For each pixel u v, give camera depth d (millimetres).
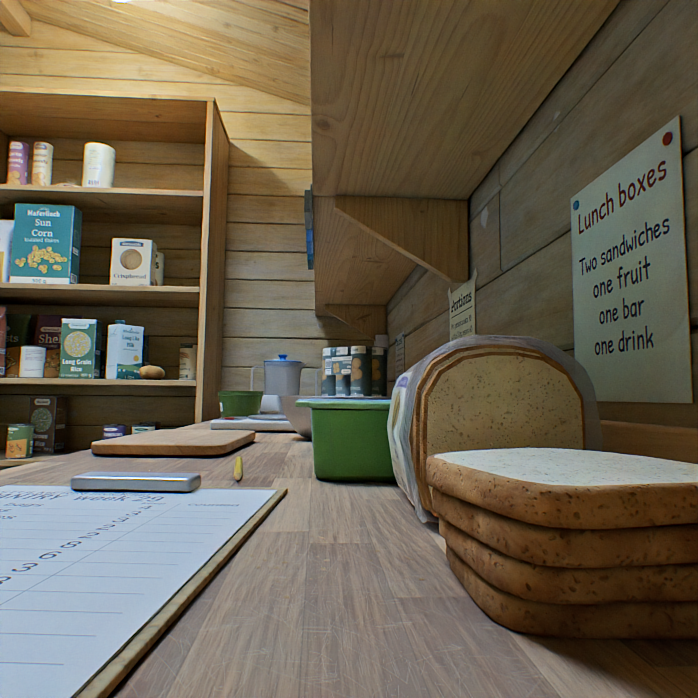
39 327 1879
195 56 2027
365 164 704
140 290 1715
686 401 332
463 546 201
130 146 2081
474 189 785
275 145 2122
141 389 2001
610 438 383
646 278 374
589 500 152
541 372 317
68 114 1883
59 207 1761
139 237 2052
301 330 2063
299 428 877
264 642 163
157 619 170
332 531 297
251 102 2131
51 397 1857
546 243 555
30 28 2091
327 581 217
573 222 484
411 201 818
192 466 555
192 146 2099
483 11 421
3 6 1926
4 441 1950
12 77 2073
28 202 1833
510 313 645
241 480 469
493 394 315
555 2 411
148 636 158
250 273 2069
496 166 706
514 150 641
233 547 253
